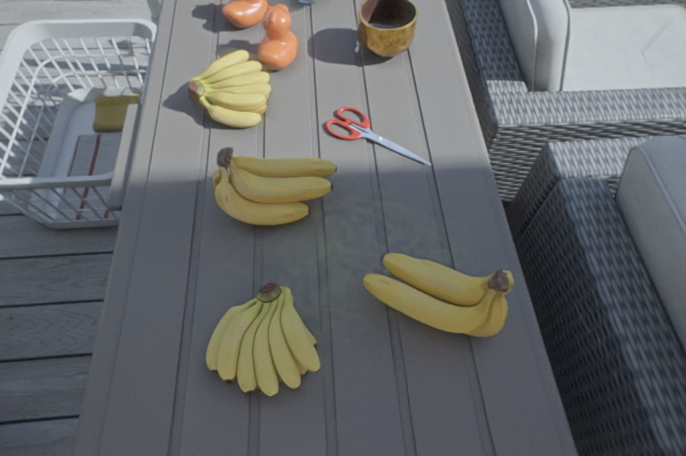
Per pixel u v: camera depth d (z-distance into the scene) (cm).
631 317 70.2
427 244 69.8
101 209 126.7
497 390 59.3
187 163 77.0
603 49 125.0
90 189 141.9
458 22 111.2
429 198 74.0
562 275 83.5
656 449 62.8
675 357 67.3
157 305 64.5
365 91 86.2
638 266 74.4
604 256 75.2
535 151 96.7
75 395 113.2
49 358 119.4
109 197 75.6
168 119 81.8
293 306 64.6
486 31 102.8
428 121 82.2
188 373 60.0
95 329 121.3
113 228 136.4
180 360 61.1
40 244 133.5
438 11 97.5
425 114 83.0
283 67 87.0
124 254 68.8
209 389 59.0
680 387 65.2
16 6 185.9
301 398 58.6
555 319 86.9
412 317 60.3
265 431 56.6
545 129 91.2
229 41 92.2
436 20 96.1
